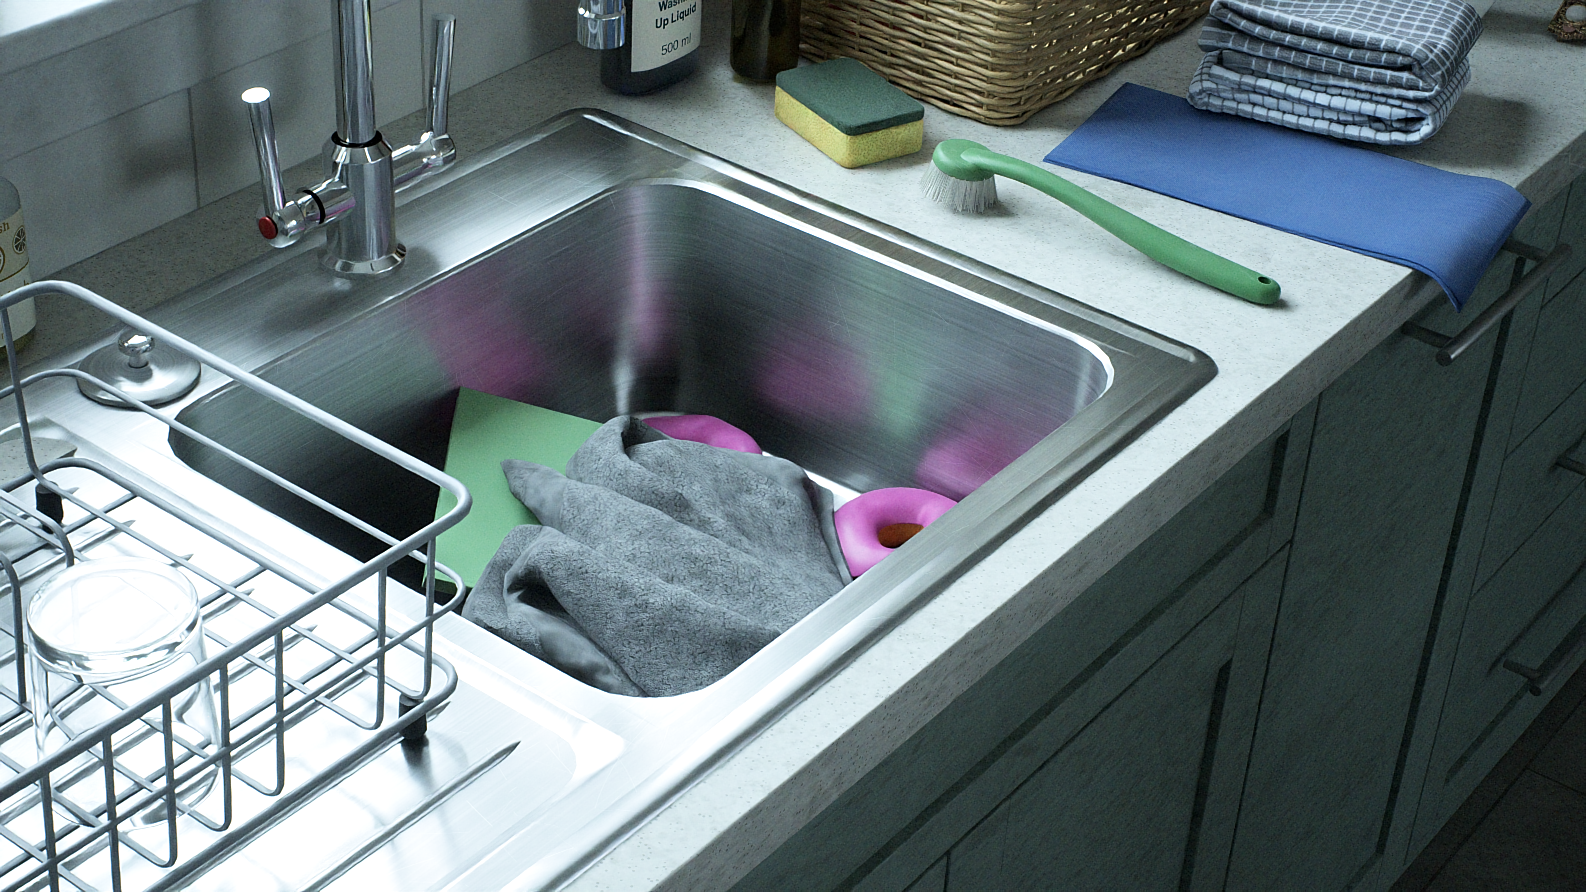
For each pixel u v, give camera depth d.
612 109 1.744
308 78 1.628
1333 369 1.557
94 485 1.342
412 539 1.099
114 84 1.492
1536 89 1.851
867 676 1.234
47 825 0.982
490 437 1.551
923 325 1.581
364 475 1.535
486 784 1.159
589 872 1.108
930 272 1.569
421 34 1.699
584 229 1.632
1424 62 1.699
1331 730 1.947
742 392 1.697
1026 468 1.390
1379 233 1.640
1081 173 1.699
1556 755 2.651
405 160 1.530
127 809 1.019
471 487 1.514
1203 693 1.674
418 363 1.543
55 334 1.460
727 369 1.698
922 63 1.756
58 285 1.265
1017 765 1.439
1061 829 1.557
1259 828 1.863
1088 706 1.494
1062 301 1.544
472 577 1.460
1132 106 1.782
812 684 1.222
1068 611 1.415
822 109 1.689
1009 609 1.297
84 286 1.507
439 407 1.571
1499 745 2.387
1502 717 2.363
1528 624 2.333
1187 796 1.728
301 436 1.480
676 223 1.670
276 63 1.600
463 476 1.518
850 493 1.666
